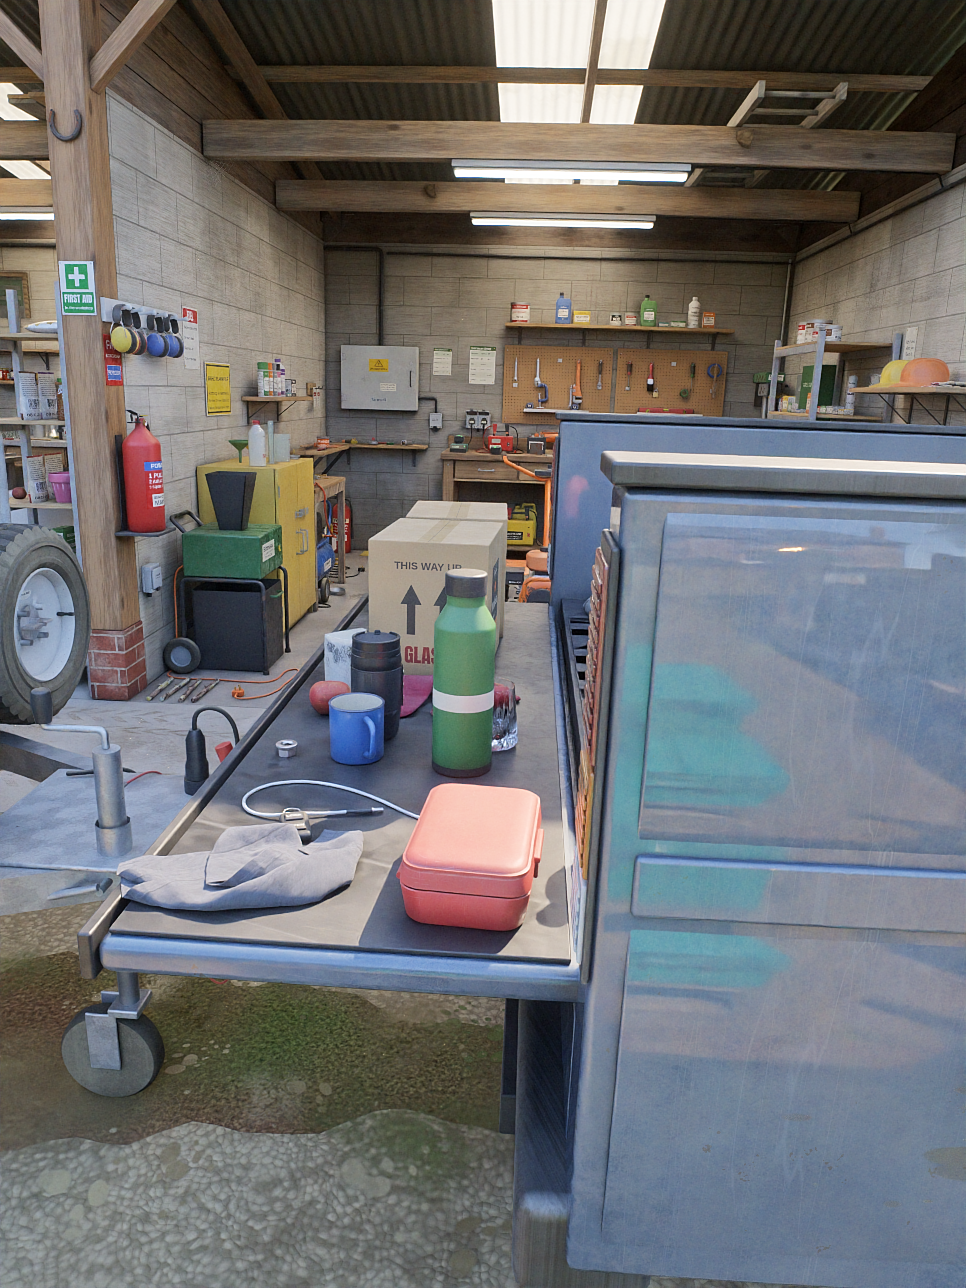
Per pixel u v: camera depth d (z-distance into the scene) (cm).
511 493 763.6
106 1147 164.1
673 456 68.9
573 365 730.4
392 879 101.8
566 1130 91.7
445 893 91.3
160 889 95.6
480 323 728.5
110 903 94.5
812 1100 76.0
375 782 126.9
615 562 65.3
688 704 67.2
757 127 435.6
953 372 426.8
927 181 465.3
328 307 732.4
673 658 66.4
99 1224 148.6
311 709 154.8
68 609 227.9
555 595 239.6
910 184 487.1
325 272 725.3
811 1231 80.2
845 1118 76.3
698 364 724.1
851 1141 76.9
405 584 166.8
